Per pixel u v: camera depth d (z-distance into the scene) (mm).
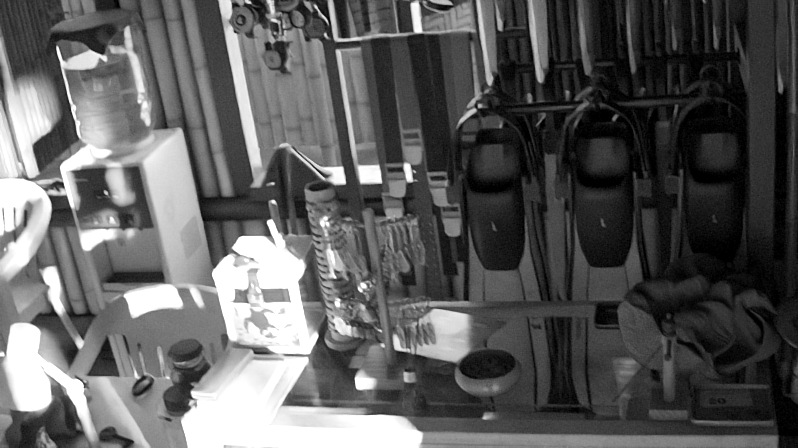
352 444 1716
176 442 2010
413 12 3268
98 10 3491
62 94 4237
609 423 1621
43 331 4210
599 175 2030
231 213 3673
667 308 1790
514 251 2088
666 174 1953
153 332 2885
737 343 1749
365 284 1676
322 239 1847
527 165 2102
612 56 3227
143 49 3533
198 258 3626
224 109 3554
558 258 2344
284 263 1910
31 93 4003
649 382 1705
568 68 2224
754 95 1767
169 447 2259
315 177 3526
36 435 2189
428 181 3442
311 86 4353
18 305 3726
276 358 1894
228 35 3451
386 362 1836
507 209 2032
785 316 1744
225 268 1924
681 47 3163
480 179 2090
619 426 1610
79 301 4102
